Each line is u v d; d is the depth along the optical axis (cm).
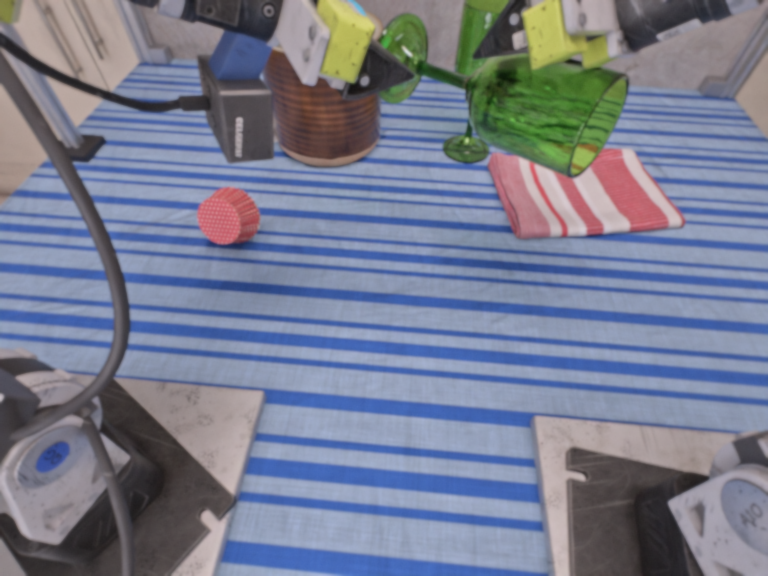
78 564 30.7
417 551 33.5
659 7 23.3
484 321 47.1
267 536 34.0
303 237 54.5
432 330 46.2
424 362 43.8
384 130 69.9
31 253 52.0
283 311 47.4
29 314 46.6
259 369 43.0
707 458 37.0
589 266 52.3
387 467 37.4
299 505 35.4
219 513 32.9
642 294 49.8
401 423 39.8
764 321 47.7
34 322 46.0
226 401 39.4
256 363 43.4
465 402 41.2
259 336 45.4
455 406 41.0
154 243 53.4
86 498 27.1
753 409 41.3
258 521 34.6
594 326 46.9
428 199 59.5
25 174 159.2
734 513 23.2
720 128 72.1
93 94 24.2
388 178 62.2
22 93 14.3
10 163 155.5
